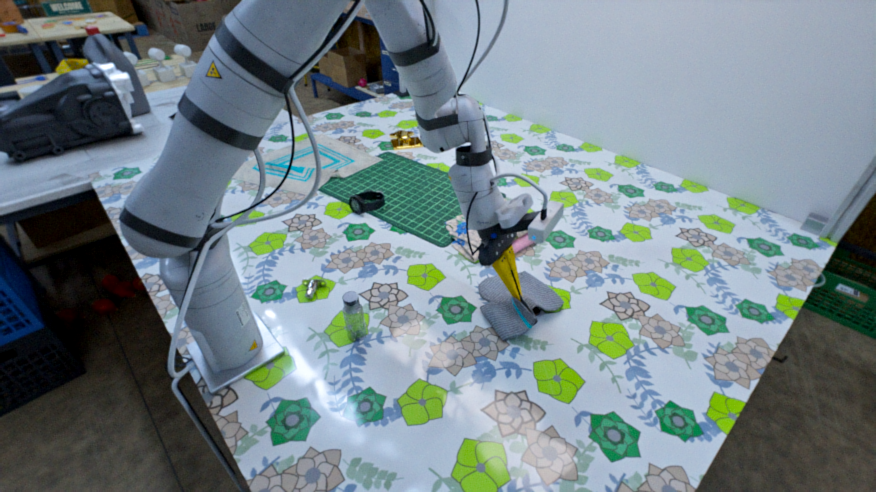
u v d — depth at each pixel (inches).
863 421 61.18
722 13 40.33
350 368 28.03
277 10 15.92
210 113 17.54
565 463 23.39
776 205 43.57
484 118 26.77
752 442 58.44
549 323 31.43
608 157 53.41
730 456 56.86
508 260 29.84
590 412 25.83
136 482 53.03
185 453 55.96
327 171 48.26
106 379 64.54
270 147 54.04
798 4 36.22
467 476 22.76
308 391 26.64
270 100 18.04
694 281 35.35
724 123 43.99
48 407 60.77
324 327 30.76
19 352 57.63
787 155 41.15
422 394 26.60
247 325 26.76
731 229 41.40
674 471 23.15
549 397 26.59
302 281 33.80
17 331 56.28
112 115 54.30
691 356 29.27
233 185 46.43
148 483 52.96
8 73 69.19
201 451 56.20
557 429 24.94
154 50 80.12
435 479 22.61
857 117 36.41
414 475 22.76
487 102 67.03
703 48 42.63
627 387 27.25
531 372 28.02
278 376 27.46
